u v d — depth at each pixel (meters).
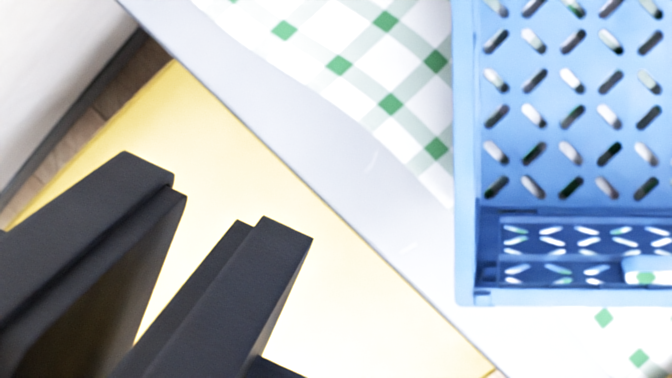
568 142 0.520
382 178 0.553
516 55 0.512
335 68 0.538
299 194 0.839
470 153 0.409
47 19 0.850
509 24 0.508
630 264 0.454
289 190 0.839
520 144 0.525
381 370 0.877
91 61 1.156
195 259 0.872
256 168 0.837
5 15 0.739
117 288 0.079
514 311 0.563
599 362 0.562
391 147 0.545
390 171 0.551
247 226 0.090
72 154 1.376
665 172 0.516
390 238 0.562
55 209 0.075
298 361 0.884
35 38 0.867
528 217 0.516
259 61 0.544
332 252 0.851
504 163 0.538
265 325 0.073
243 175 0.840
